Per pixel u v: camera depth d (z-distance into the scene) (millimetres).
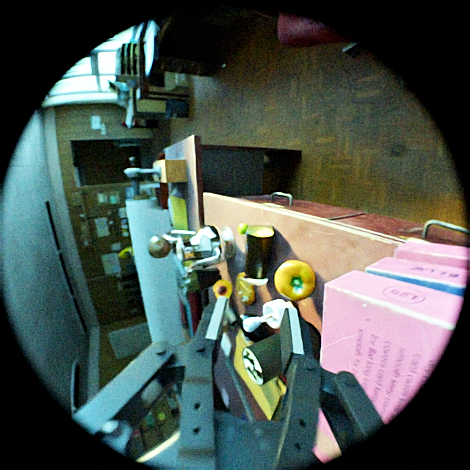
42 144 4233
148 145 6655
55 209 4970
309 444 60
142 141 7882
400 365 122
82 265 5739
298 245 428
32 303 2902
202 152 1002
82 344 5038
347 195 1077
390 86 755
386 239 275
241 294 653
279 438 67
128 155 9494
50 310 3581
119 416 70
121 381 80
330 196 1172
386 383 132
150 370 87
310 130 1201
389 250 270
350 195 1062
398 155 814
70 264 5554
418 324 111
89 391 4258
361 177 989
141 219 973
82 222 5358
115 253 6111
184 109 2864
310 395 82
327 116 1080
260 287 587
